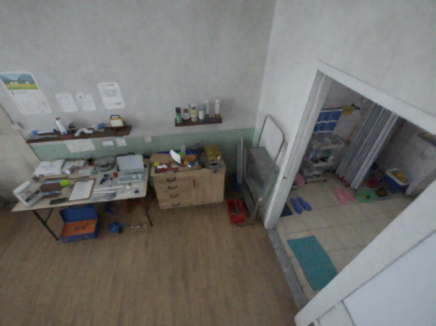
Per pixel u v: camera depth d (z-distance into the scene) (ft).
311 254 7.957
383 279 3.220
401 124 10.128
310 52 4.765
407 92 2.819
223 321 6.375
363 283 3.557
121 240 8.413
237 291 7.004
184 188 8.599
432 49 2.498
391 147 10.758
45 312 6.549
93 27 5.814
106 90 6.965
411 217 2.680
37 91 6.659
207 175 8.308
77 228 8.494
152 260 7.797
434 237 2.484
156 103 7.530
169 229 8.796
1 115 6.936
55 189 7.358
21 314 6.509
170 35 6.223
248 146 9.535
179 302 6.759
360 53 3.478
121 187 7.413
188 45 6.470
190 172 8.001
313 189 10.542
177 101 7.603
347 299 4.054
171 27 6.096
